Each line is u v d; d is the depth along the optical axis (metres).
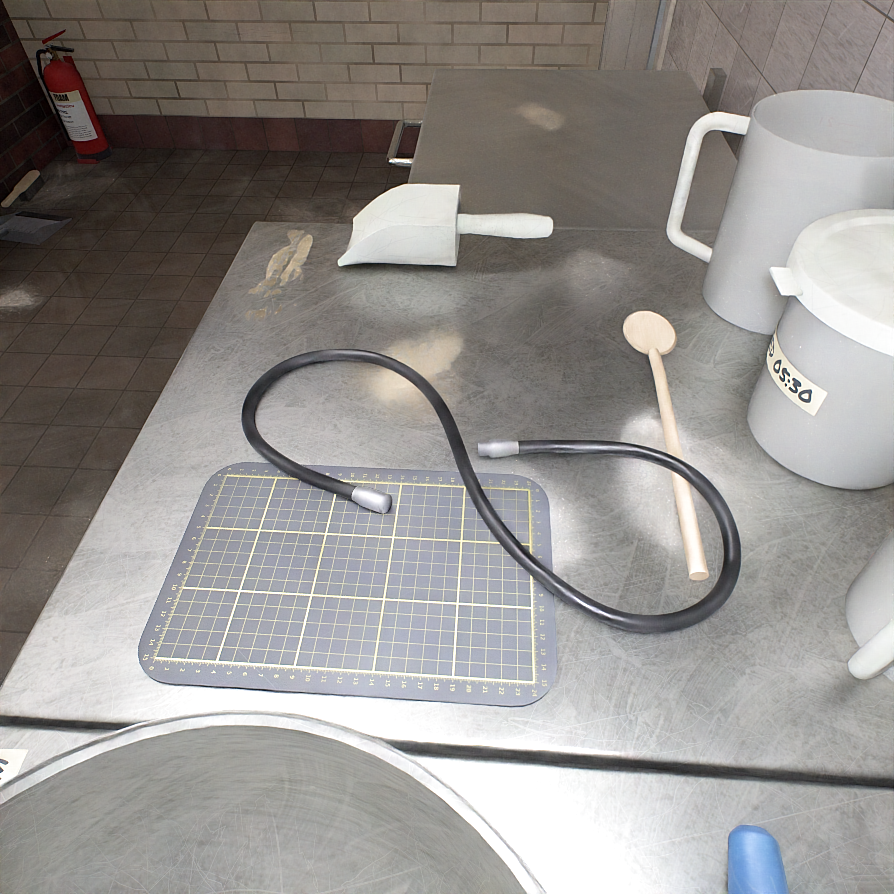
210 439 0.530
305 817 0.300
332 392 0.567
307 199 2.659
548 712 0.376
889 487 0.487
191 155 2.964
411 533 0.460
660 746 0.363
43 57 2.758
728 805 0.342
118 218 2.568
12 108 2.683
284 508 0.476
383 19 2.557
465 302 0.658
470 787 0.350
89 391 1.869
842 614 0.416
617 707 0.378
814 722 0.371
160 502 0.486
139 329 2.069
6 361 1.967
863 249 0.437
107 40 2.689
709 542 0.455
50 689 0.390
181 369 0.591
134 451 0.522
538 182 0.913
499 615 0.415
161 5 2.578
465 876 0.266
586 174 0.928
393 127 2.867
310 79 2.743
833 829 0.334
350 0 2.517
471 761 0.359
